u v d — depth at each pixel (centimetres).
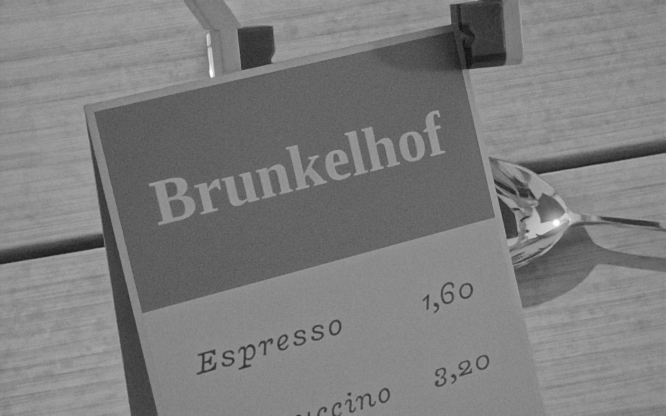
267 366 42.2
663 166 73.1
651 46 76.2
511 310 44.8
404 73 43.8
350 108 43.2
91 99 74.3
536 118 74.2
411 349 43.7
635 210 72.0
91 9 76.7
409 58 43.9
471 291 44.4
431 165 44.0
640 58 75.9
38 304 69.4
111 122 40.9
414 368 43.7
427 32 44.1
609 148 73.7
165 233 41.4
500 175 72.0
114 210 40.9
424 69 44.0
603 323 69.4
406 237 43.7
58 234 71.0
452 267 44.2
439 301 44.0
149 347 41.2
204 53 75.6
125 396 67.5
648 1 77.4
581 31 76.6
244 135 42.2
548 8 77.2
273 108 42.5
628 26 76.7
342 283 43.0
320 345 42.8
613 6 77.3
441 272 44.1
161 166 41.4
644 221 70.3
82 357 68.3
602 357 68.7
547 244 70.1
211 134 41.9
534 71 75.4
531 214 71.5
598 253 71.0
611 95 74.9
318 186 42.9
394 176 43.6
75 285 69.9
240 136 42.1
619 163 73.2
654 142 73.9
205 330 41.7
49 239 70.9
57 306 69.4
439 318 44.0
